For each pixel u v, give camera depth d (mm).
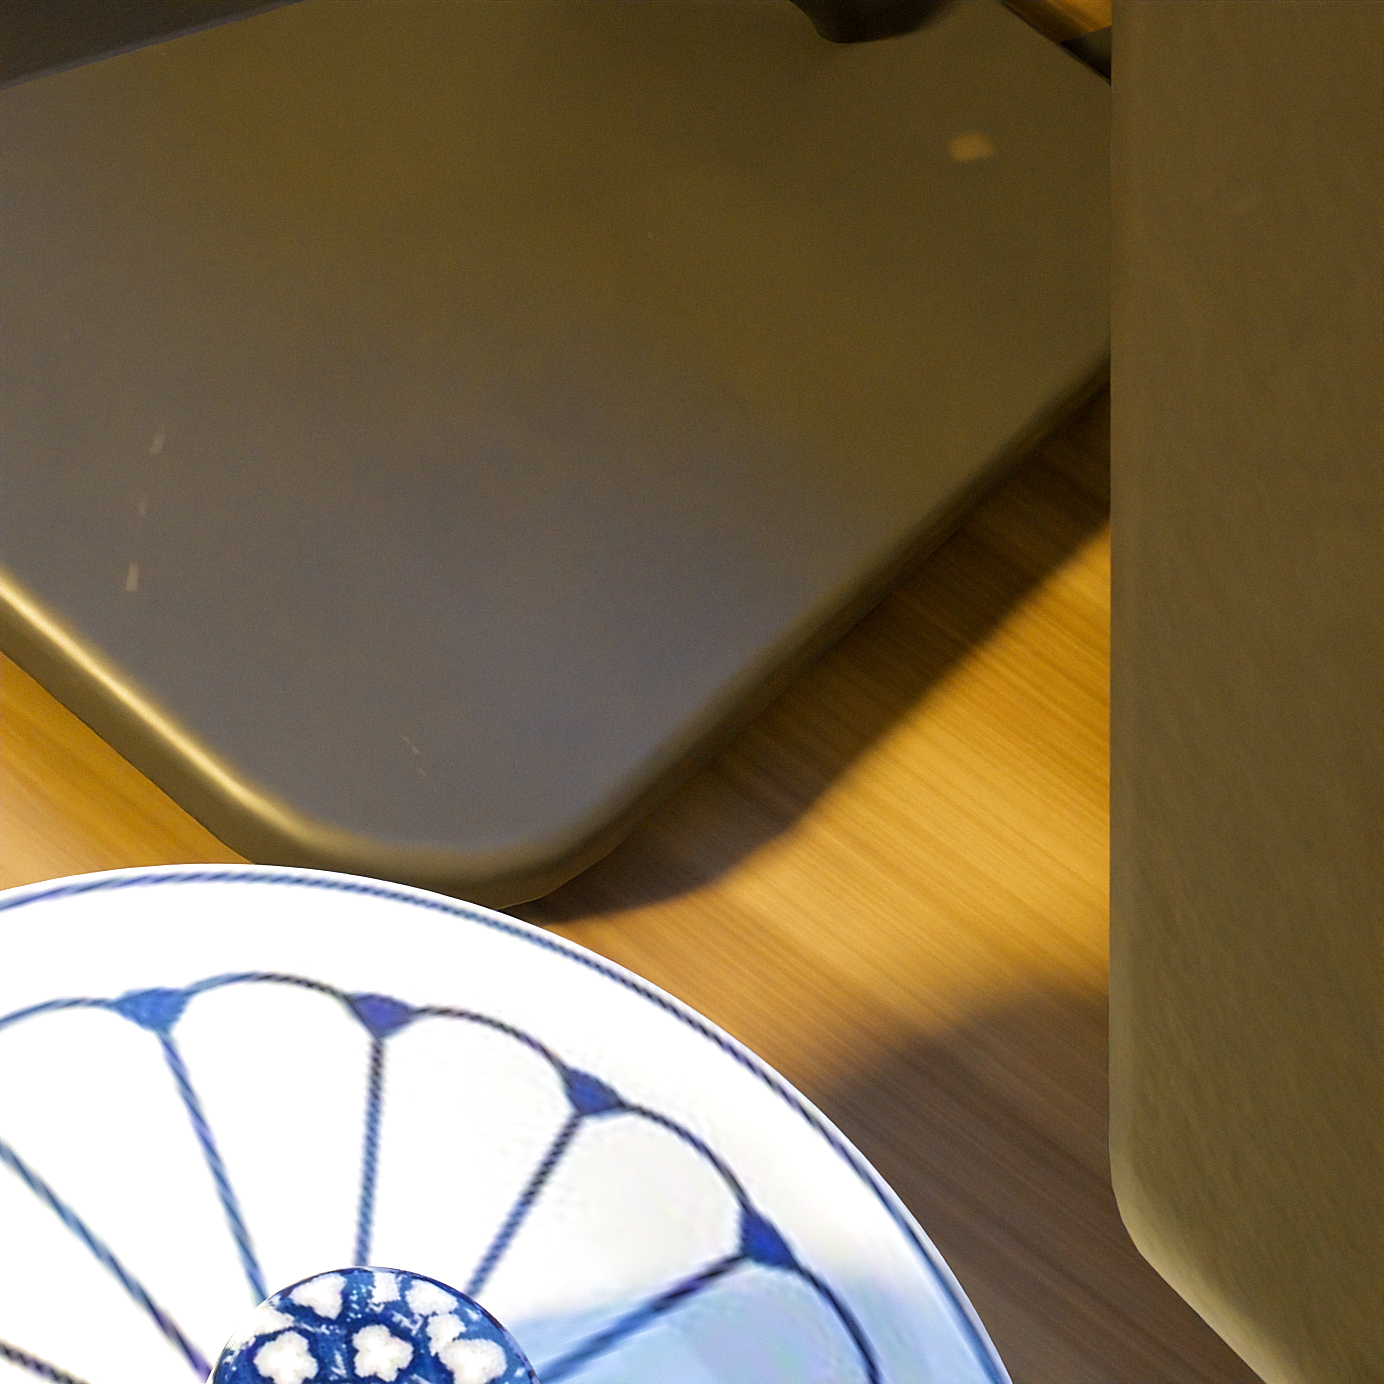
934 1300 257
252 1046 246
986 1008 366
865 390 390
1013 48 437
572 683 351
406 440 365
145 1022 246
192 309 368
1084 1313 346
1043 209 419
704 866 366
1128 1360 344
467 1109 248
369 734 340
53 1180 232
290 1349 205
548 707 348
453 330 378
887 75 427
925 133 422
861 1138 351
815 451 382
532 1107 251
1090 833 385
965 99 428
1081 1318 345
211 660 340
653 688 354
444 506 361
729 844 368
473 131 398
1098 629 405
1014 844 381
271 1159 237
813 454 382
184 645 340
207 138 385
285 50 398
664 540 367
